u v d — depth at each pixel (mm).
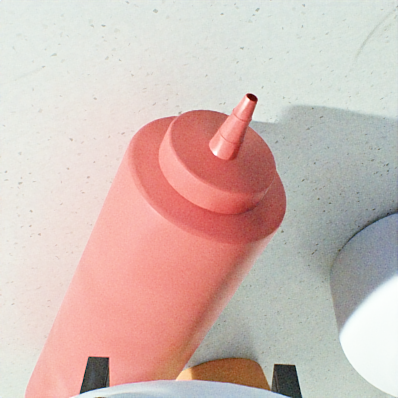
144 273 238
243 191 224
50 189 270
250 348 411
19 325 332
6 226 279
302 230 335
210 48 239
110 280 250
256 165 235
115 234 241
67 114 245
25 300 319
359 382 493
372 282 324
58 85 234
